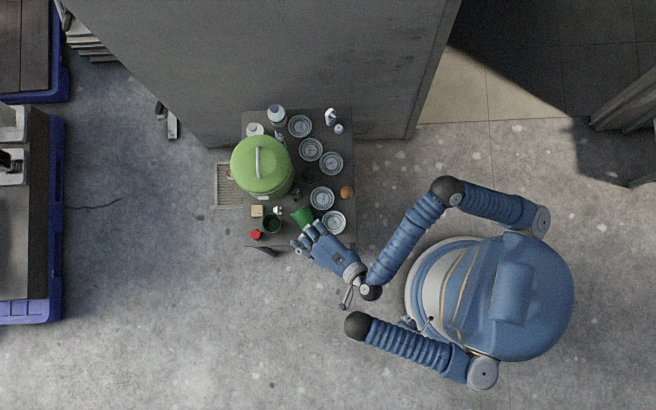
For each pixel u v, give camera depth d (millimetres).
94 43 3265
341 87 2509
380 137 3327
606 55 3383
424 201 2038
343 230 2525
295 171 2566
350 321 2217
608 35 3398
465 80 3402
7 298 3020
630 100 2897
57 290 3296
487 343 2195
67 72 3480
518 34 3422
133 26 1889
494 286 2074
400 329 2231
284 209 2548
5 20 3374
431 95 3400
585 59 3386
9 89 3321
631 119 3152
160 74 2294
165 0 1734
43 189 3230
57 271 3347
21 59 3340
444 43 2089
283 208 2548
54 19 3405
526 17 3433
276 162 2263
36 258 3121
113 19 1838
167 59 2155
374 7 1822
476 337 2243
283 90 2520
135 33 1938
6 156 2929
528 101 3370
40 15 3369
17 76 3328
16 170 3027
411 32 2006
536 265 2185
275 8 1806
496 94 3383
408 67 2315
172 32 1941
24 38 3355
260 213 2518
